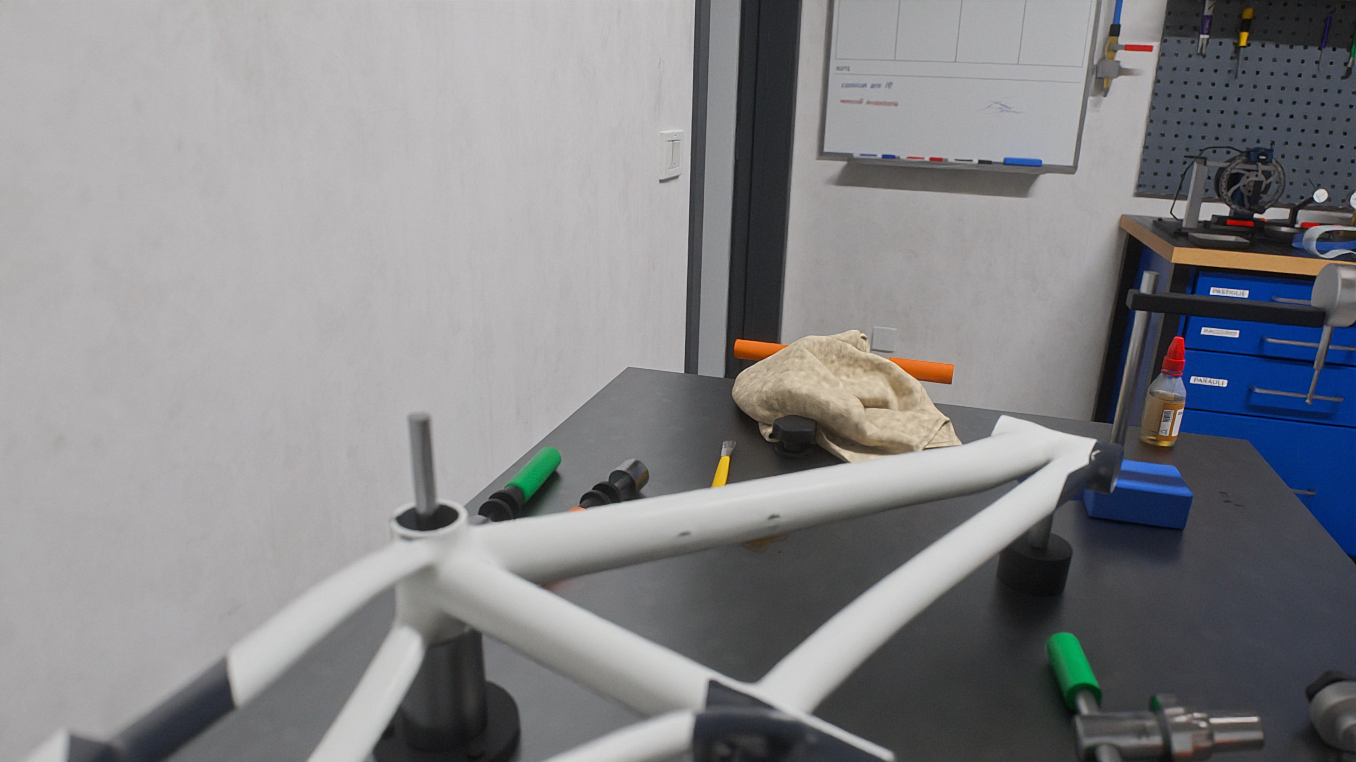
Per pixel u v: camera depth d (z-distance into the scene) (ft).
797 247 9.501
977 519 1.754
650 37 4.302
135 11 1.533
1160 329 6.825
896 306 9.383
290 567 2.153
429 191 2.567
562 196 3.507
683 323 5.568
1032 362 9.137
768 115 8.516
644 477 2.743
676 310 5.370
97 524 1.591
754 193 8.761
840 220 9.272
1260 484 2.944
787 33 8.221
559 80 3.343
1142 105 8.076
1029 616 2.155
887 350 9.533
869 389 3.343
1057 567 2.211
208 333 1.809
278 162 1.947
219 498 1.893
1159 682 1.904
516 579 1.463
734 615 2.139
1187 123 7.946
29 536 1.456
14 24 1.320
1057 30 8.059
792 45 8.265
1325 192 6.868
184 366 1.756
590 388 4.079
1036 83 8.259
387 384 2.478
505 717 1.707
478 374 3.001
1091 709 1.713
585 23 3.513
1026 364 9.163
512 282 3.169
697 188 5.362
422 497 1.501
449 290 2.748
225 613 1.946
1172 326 6.763
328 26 2.046
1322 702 1.688
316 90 2.037
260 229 1.920
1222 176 7.050
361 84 2.197
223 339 1.852
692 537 1.722
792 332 9.821
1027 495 1.866
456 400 2.874
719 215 8.805
